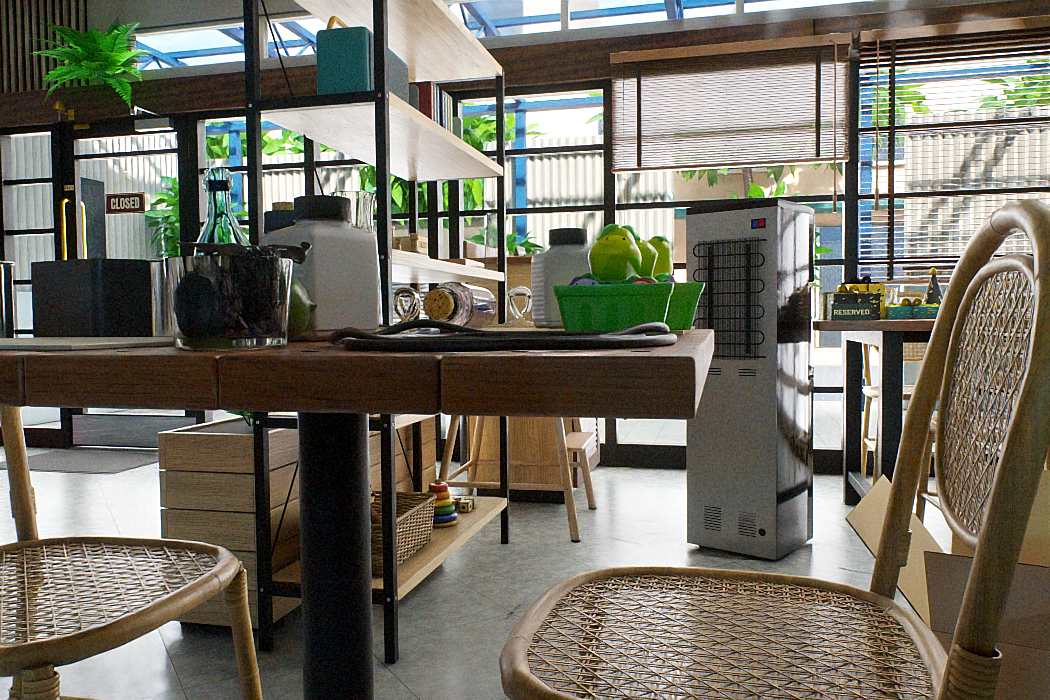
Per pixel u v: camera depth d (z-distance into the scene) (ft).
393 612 5.910
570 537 9.122
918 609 3.978
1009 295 2.324
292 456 6.770
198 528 6.456
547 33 13.704
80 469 13.789
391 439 5.866
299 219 2.430
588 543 9.033
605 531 9.531
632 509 10.604
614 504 10.897
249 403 1.490
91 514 10.631
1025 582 3.415
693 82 12.770
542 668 2.431
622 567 3.334
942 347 2.922
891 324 8.069
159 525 10.022
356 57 6.148
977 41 11.941
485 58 8.218
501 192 8.872
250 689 3.657
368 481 2.893
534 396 1.362
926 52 12.120
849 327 8.163
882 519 4.527
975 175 20.861
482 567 8.202
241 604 3.623
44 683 2.551
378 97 5.763
